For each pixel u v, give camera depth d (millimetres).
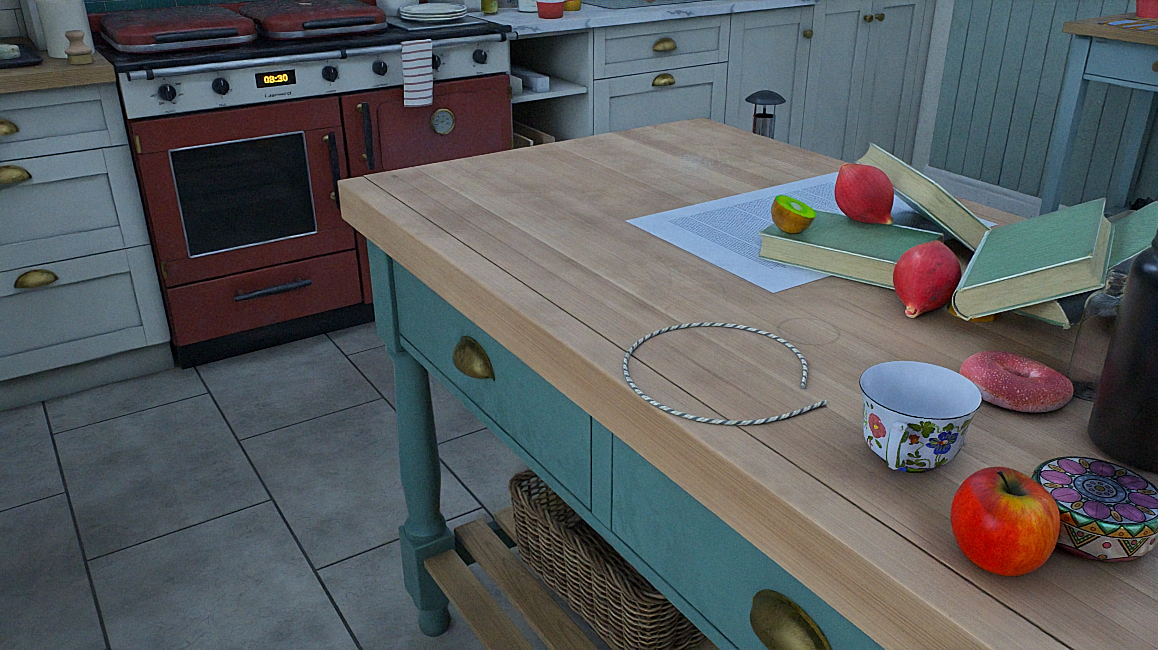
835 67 3829
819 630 796
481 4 3117
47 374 2651
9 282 2448
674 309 1060
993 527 635
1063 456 795
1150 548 662
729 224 1307
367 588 1973
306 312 2888
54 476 2341
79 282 2549
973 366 886
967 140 4038
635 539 1032
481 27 2867
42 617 1900
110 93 2417
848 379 915
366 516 2192
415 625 1877
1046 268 899
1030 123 3777
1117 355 769
